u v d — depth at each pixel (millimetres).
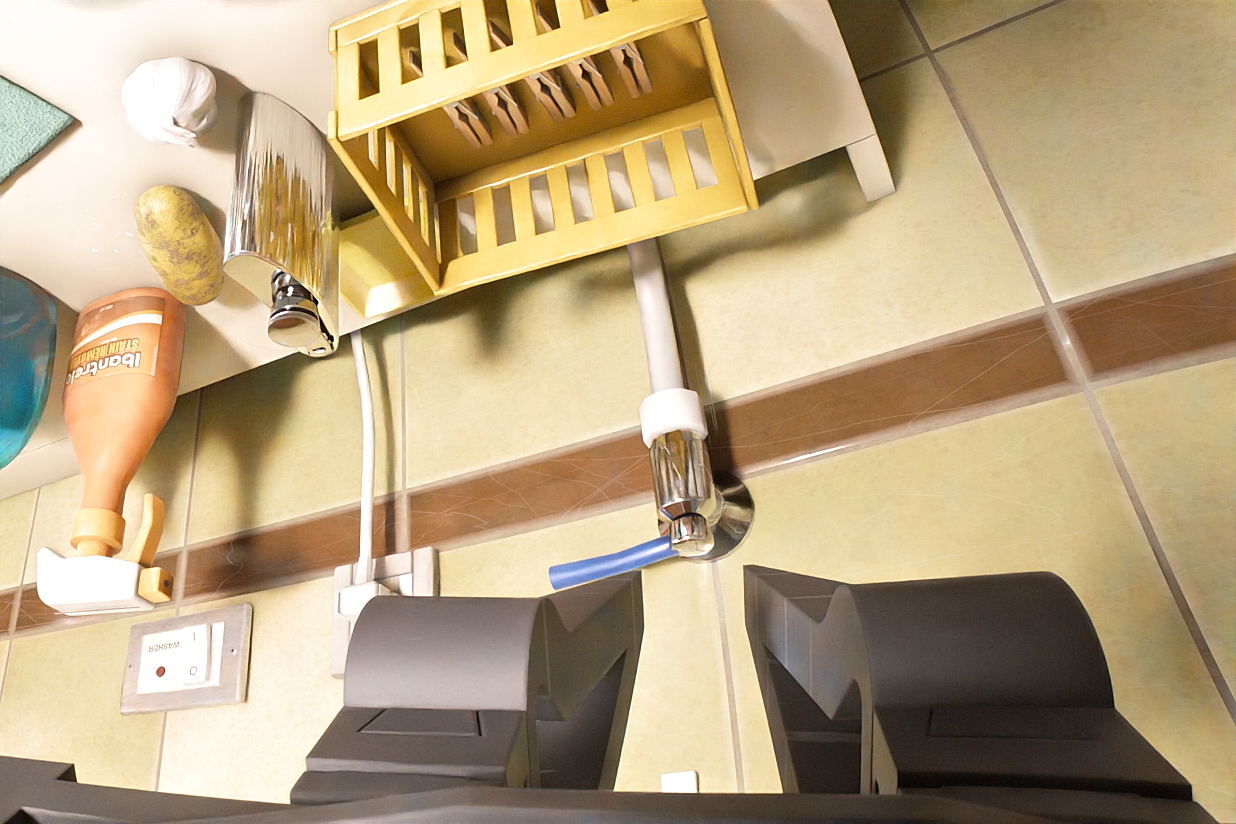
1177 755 345
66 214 656
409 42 499
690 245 624
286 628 716
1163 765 64
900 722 77
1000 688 76
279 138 535
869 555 465
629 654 147
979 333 470
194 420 894
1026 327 454
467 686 100
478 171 564
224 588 776
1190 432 386
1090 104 473
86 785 101
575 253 499
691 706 497
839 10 613
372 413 716
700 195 470
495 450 663
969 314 477
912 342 495
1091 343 429
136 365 669
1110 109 465
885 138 554
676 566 539
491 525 639
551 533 606
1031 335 450
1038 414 433
